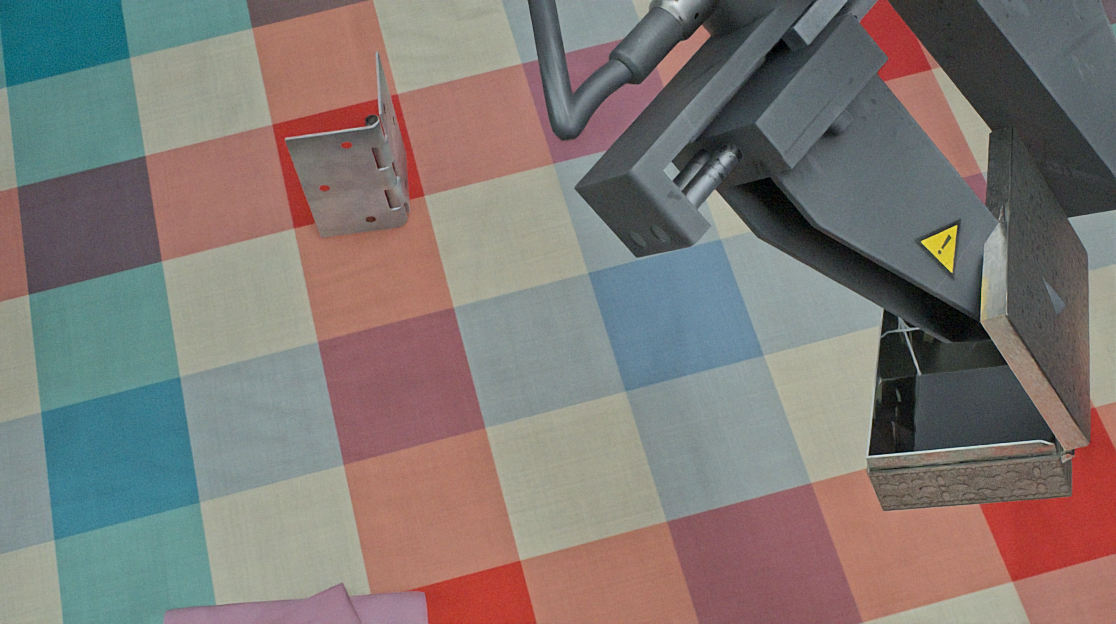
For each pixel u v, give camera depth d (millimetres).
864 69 337
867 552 715
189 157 848
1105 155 371
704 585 713
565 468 745
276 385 777
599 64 861
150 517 747
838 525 722
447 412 764
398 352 782
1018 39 363
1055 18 368
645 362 770
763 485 734
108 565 736
